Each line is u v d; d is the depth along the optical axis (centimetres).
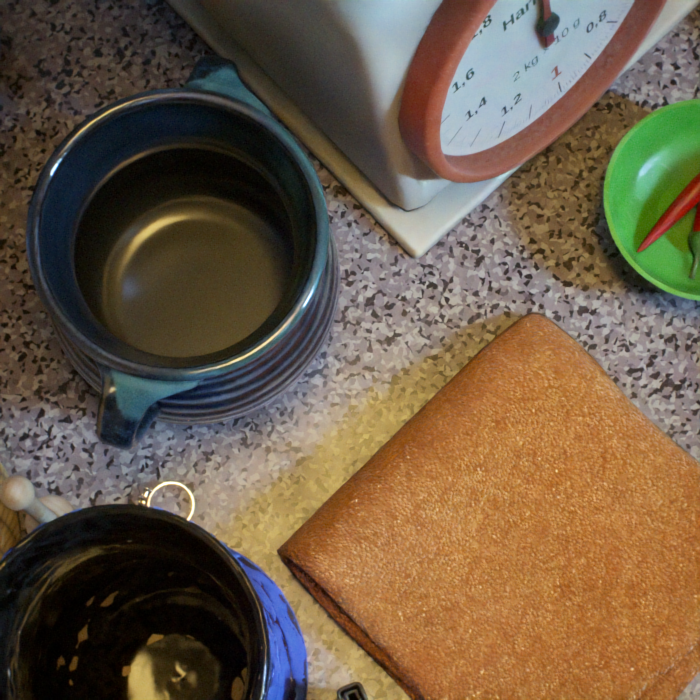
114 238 75.2
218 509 73.9
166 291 75.1
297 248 67.6
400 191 73.7
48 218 66.4
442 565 71.8
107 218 74.7
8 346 75.1
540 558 72.3
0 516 72.6
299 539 71.3
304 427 74.7
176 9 78.0
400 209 76.0
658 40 78.4
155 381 64.7
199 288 75.2
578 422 72.8
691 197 75.3
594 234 76.8
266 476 74.2
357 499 71.4
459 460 71.8
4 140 77.1
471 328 75.8
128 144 68.1
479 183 76.3
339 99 69.9
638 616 71.7
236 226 75.8
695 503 72.8
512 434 72.4
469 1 63.7
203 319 74.9
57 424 74.5
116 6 78.6
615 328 75.9
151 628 71.7
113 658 71.2
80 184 67.6
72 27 78.3
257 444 74.5
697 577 72.0
